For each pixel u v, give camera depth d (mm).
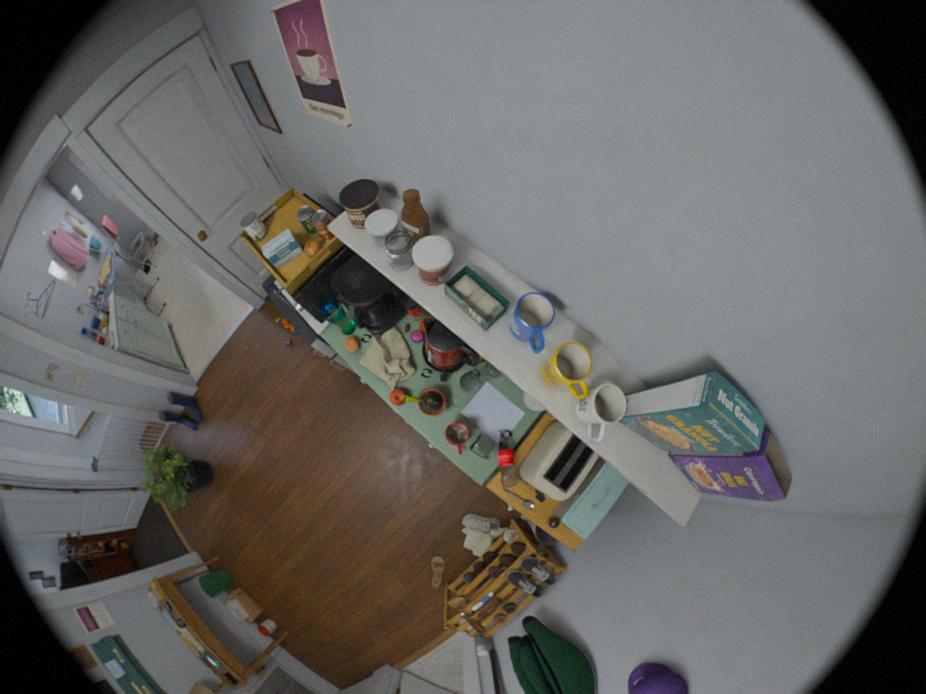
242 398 1847
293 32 303
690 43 84
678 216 265
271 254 789
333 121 592
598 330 596
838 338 124
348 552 1562
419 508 1683
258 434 1775
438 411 964
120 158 422
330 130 645
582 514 811
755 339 268
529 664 581
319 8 224
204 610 935
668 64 122
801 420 230
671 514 501
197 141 780
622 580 777
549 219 452
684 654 271
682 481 525
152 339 1521
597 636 600
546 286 619
